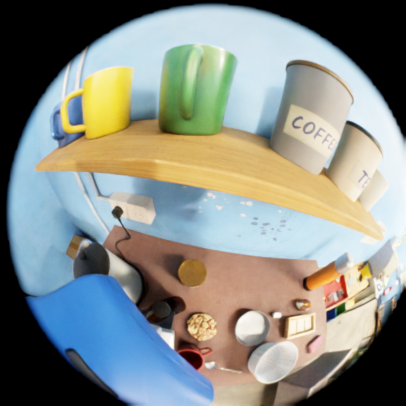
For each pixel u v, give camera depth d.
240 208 0.333
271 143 0.128
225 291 0.393
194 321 0.297
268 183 0.064
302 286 0.419
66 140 0.087
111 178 0.301
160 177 0.069
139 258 0.414
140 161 0.062
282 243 0.432
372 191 0.096
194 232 0.436
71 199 0.412
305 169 0.108
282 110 0.094
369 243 0.389
